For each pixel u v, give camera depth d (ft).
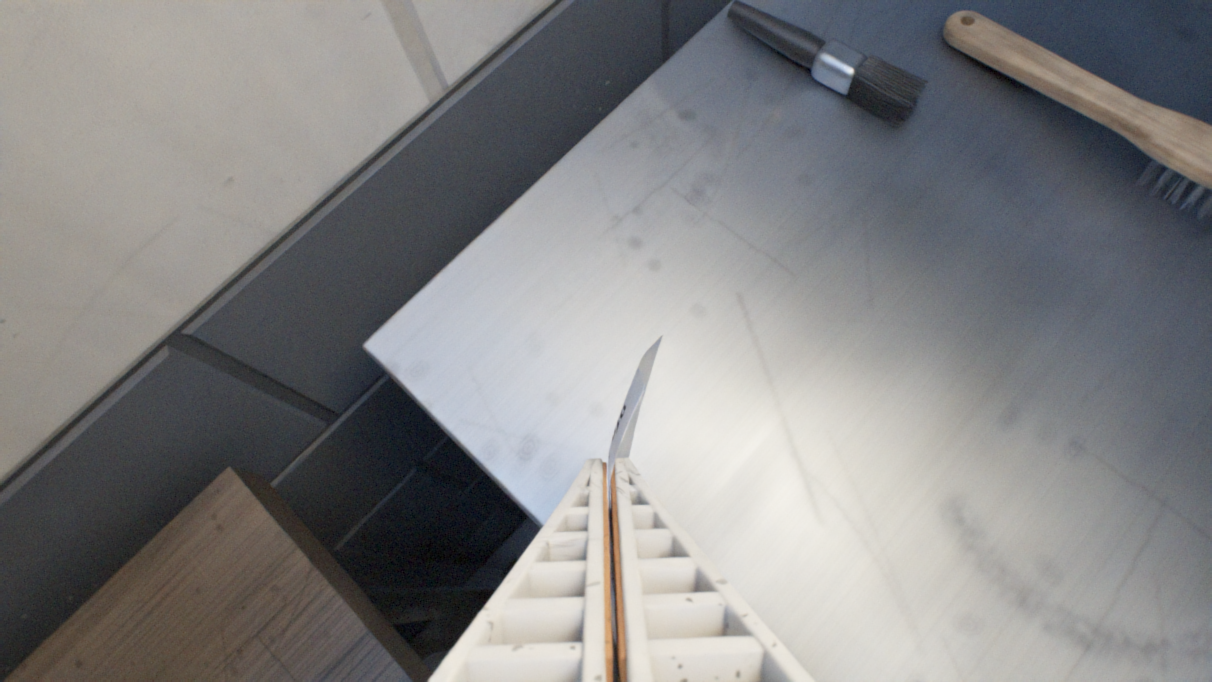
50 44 0.792
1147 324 1.218
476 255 1.346
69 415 1.159
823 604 1.102
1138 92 1.376
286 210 1.233
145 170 0.982
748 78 1.443
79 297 1.032
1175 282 1.240
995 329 1.233
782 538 1.139
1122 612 1.069
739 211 1.342
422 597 2.421
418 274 1.682
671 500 1.170
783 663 0.292
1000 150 1.351
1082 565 1.096
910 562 1.114
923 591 1.098
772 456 1.184
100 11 0.809
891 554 1.120
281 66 1.039
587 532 0.434
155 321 1.170
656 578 0.387
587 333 1.278
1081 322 1.227
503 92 1.478
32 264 0.944
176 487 1.506
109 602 1.402
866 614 1.093
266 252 1.278
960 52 1.433
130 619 1.388
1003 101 1.387
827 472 1.169
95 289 1.044
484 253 1.346
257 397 1.518
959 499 1.141
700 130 1.408
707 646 0.308
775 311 1.270
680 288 1.296
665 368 1.247
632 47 1.744
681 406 1.222
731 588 0.358
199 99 0.975
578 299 1.302
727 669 0.306
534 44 1.451
